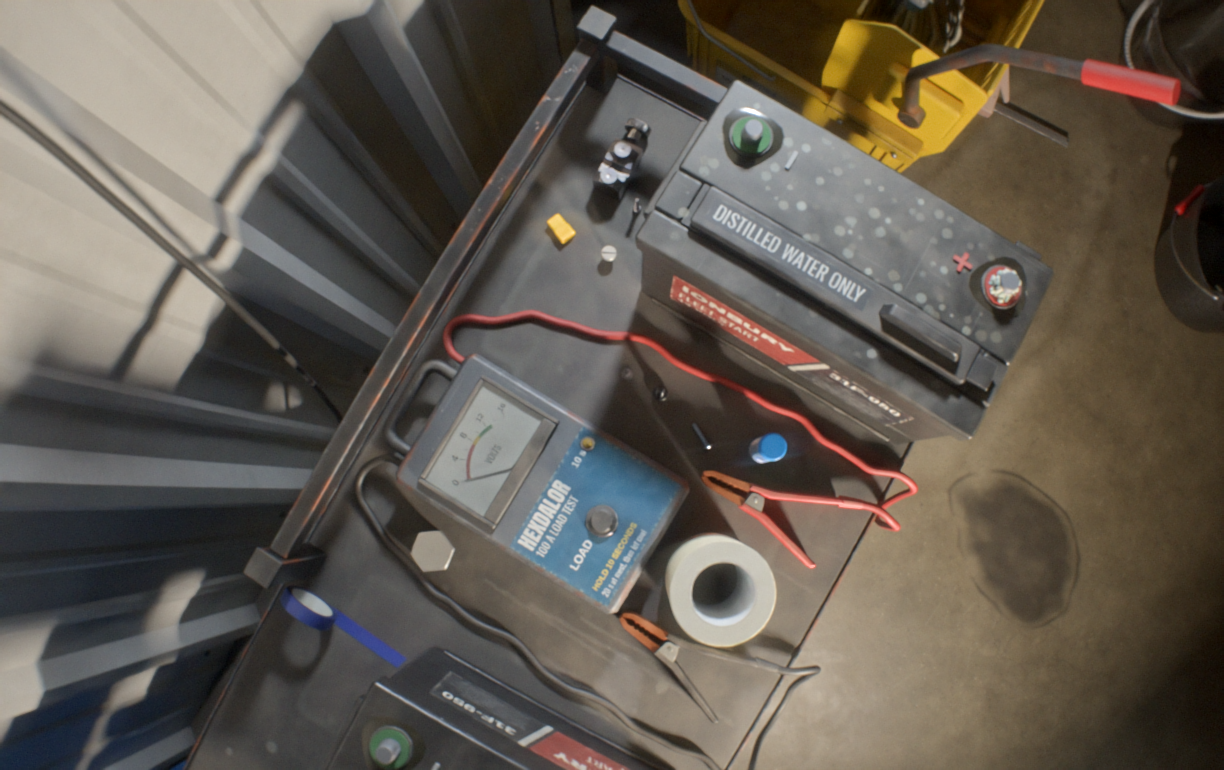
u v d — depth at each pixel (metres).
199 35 0.720
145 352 0.904
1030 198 1.756
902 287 0.740
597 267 0.965
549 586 0.921
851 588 1.657
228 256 0.919
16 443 0.753
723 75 1.538
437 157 1.342
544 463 0.868
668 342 0.953
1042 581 1.651
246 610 1.613
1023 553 1.659
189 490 1.105
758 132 0.736
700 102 0.887
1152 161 1.767
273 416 1.319
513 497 0.864
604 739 0.885
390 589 0.921
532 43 1.492
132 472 0.965
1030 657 1.633
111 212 0.712
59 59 0.579
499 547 0.864
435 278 0.847
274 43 0.827
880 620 1.648
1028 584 1.651
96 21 0.591
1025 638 1.639
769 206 0.750
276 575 0.794
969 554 1.663
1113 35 1.808
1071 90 1.789
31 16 0.529
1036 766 1.603
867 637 1.644
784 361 0.873
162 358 0.943
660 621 0.915
